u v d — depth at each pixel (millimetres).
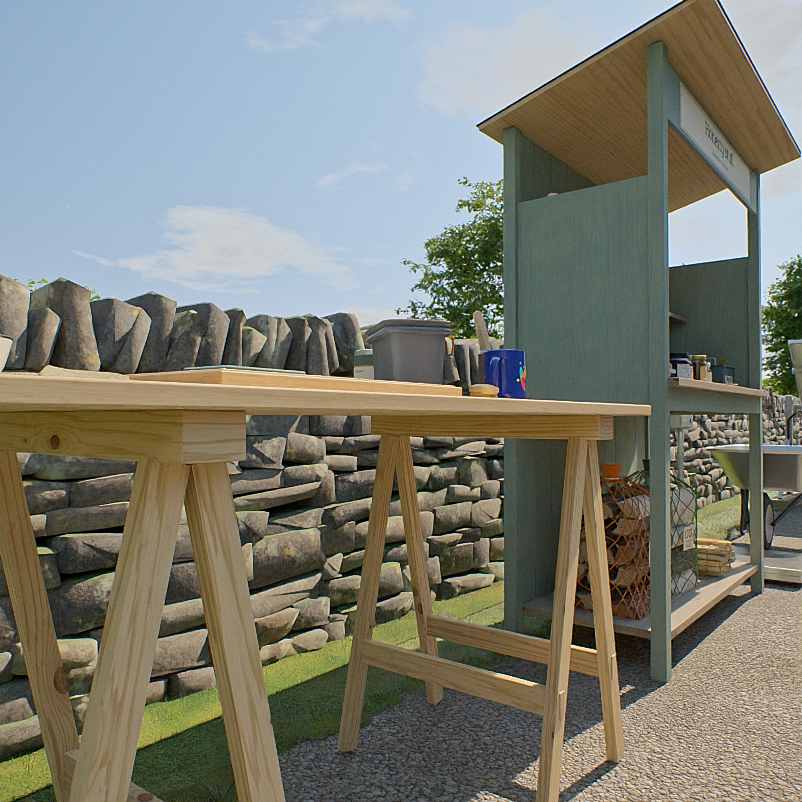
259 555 2117
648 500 2269
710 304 3087
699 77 2204
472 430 1497
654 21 1908
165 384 564
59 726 1024
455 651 2201
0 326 1597
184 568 1900
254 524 2099
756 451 2948
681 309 3164
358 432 2563
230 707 692
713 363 3075
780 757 1509
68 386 501
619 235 2046
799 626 2464
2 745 1491
